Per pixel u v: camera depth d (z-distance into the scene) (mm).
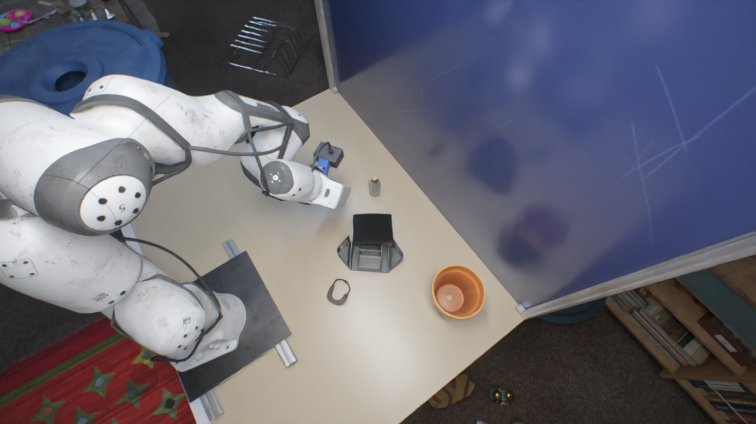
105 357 1630
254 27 2654
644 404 1543
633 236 514
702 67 337
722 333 1253
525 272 841
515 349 1645
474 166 782
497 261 938
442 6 597
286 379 888
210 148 512
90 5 1610
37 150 328
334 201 790
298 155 1192
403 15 706
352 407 860
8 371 1605
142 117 403
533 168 620
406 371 896
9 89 1239
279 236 1061
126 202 362
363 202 1111
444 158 882
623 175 474
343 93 1276
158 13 2729
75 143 344
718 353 1273
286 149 714
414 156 1034
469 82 643
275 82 2403
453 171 878
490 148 696
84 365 1615
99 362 1621
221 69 2459
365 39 902
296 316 957
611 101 433
